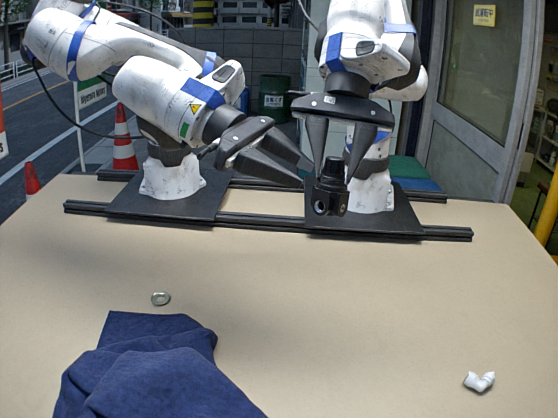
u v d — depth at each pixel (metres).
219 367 0.531
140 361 0.447
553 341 0.547
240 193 1.062
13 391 0.402
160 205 0.901
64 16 0.496
